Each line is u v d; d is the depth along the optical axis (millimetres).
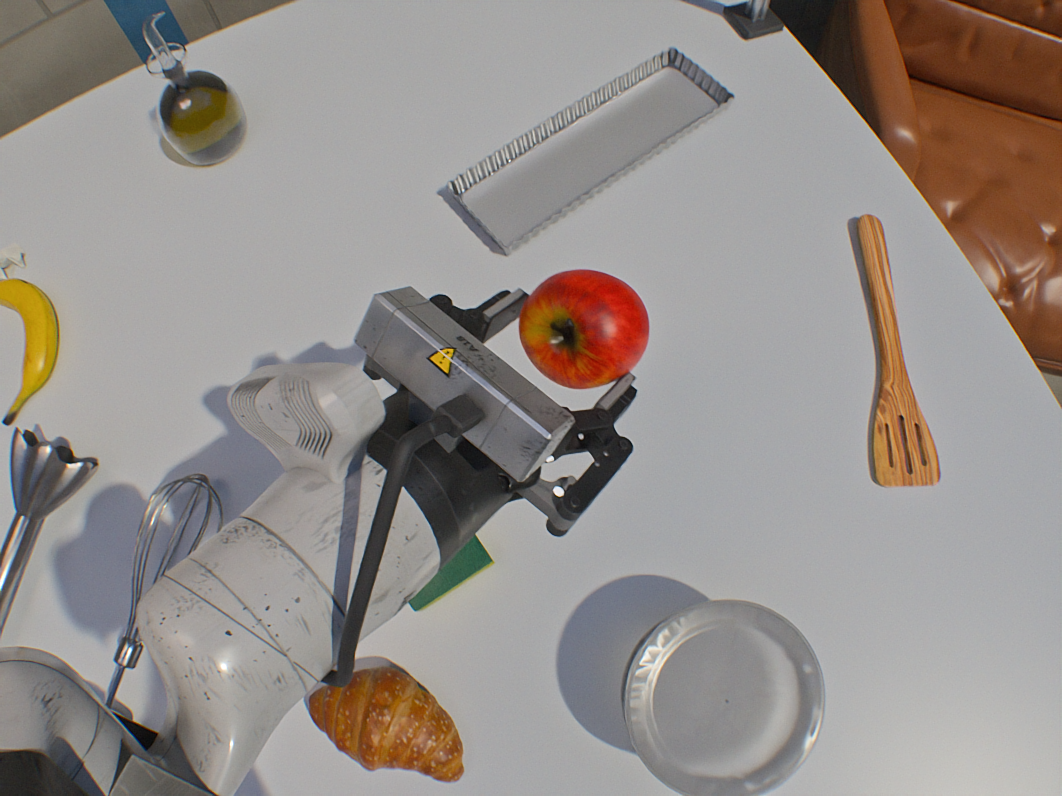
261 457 617
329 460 247
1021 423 625
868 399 635
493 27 807
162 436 623
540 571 582
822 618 565
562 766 524
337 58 792
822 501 601
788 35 807
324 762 523
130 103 779
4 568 525
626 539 592
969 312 669
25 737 145
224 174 732
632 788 517
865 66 933
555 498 322
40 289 683
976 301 673
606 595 575
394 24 812
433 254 690
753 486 607
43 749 146
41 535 586
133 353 654
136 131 761
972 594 567
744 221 704
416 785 518
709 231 700
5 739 142
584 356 363
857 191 721
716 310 668
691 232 699
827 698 540
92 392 639
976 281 682
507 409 248
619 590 576
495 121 751
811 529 592
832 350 653
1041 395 636
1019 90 1106
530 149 736
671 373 645
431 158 733
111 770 173
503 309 382
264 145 745
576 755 528
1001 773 507
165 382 643
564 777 521
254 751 206
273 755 524
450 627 565
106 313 671
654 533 593
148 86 788
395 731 490
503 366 267
